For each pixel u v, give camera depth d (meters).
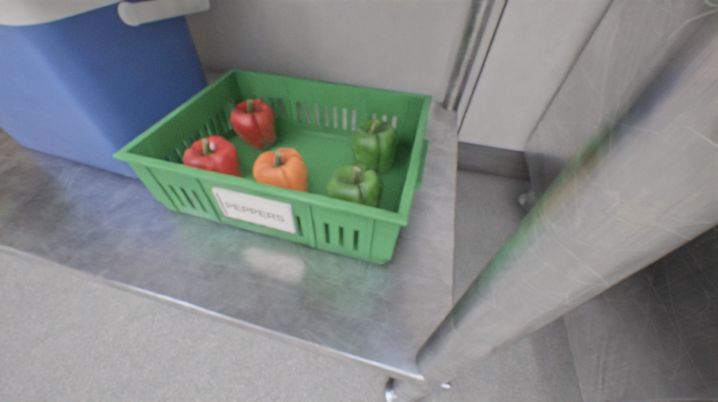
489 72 0.659
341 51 0.718
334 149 0.564
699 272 0.269
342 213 0.327
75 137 0.469
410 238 0.425
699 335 0.258
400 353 0.319
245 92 0.579
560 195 0.104
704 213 0.076
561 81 0.633
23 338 0.548
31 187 0.500
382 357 0.316
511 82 0.662
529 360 0.522
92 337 0.549
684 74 0.066
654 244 0.087
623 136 0.080
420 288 0.371
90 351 0.532
